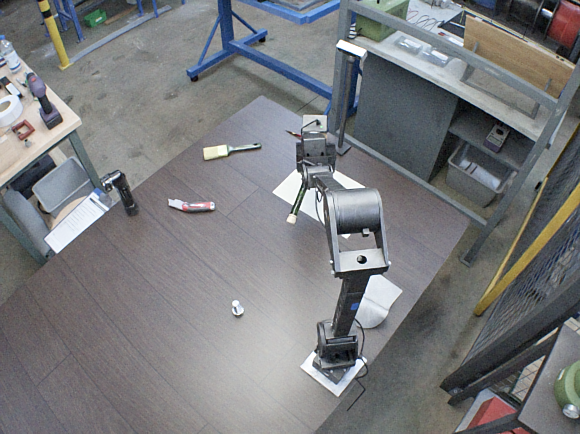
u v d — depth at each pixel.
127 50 3.186
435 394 1.660
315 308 1.135
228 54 2.989
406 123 2.128
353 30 1.721
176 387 0.987
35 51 3.300
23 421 0.880
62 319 1.074
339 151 1.472
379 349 1.067
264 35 3.174
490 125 2.001
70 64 3.088
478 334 1.824
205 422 0.938
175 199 1.329
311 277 1.192
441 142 2.043
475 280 1.996
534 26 1.156
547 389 0.806
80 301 1.113
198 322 1.099
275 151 1.481
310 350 1.063
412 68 1.590
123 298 1.129
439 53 1.601
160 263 1.203
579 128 1.957
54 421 0.893
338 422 1.592
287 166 1.440
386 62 1.951
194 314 1.112
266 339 1.078
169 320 1.098
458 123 1.994
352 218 0.624
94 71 3.016
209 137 1.519
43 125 1.412
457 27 1.816
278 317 1.117
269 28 3.360
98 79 2.944
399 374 1.718
